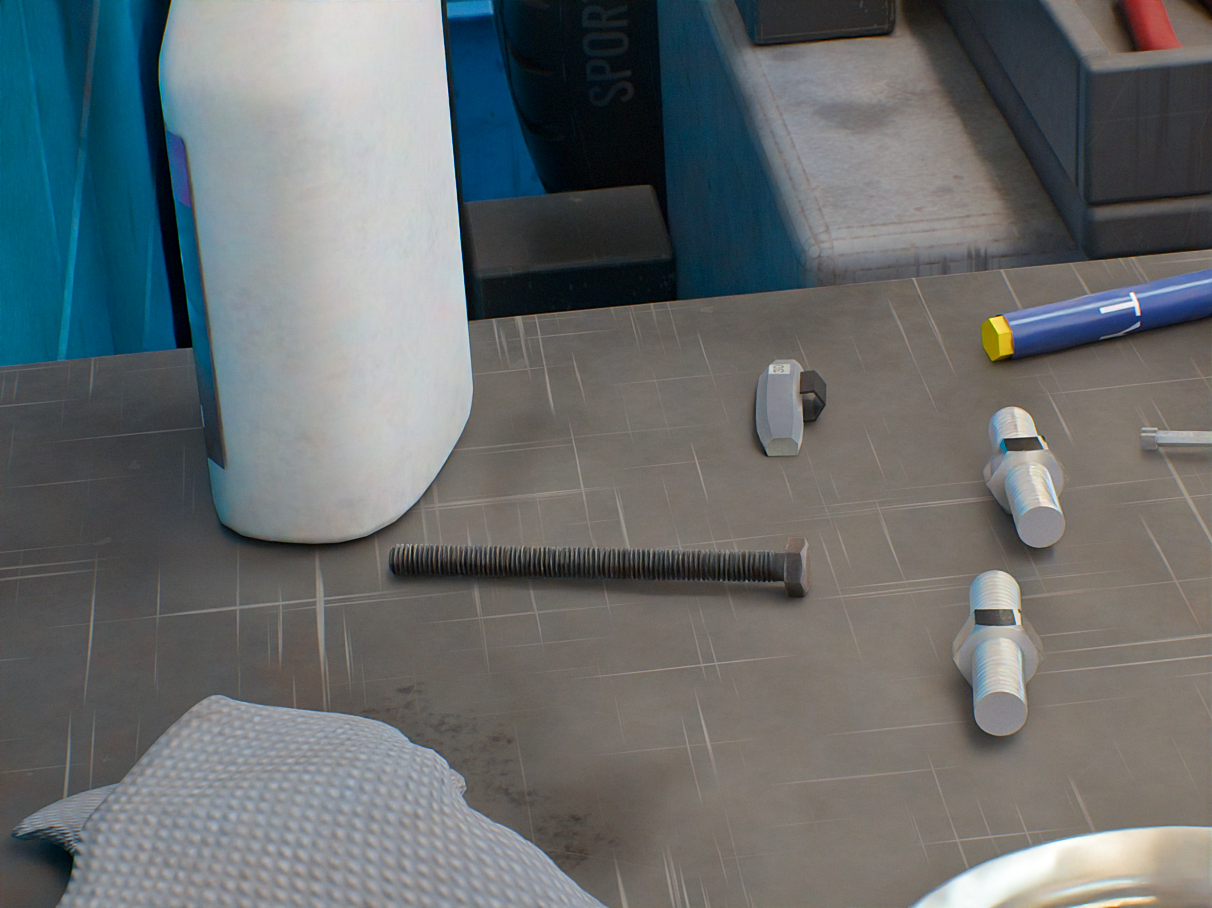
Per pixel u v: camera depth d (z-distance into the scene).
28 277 1.347
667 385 0.896
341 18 0.771
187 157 0.780
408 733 0.747
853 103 1.231
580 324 0.934
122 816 0.640
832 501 0.833
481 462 0.862
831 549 0.811
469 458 0.864
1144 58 1.060
